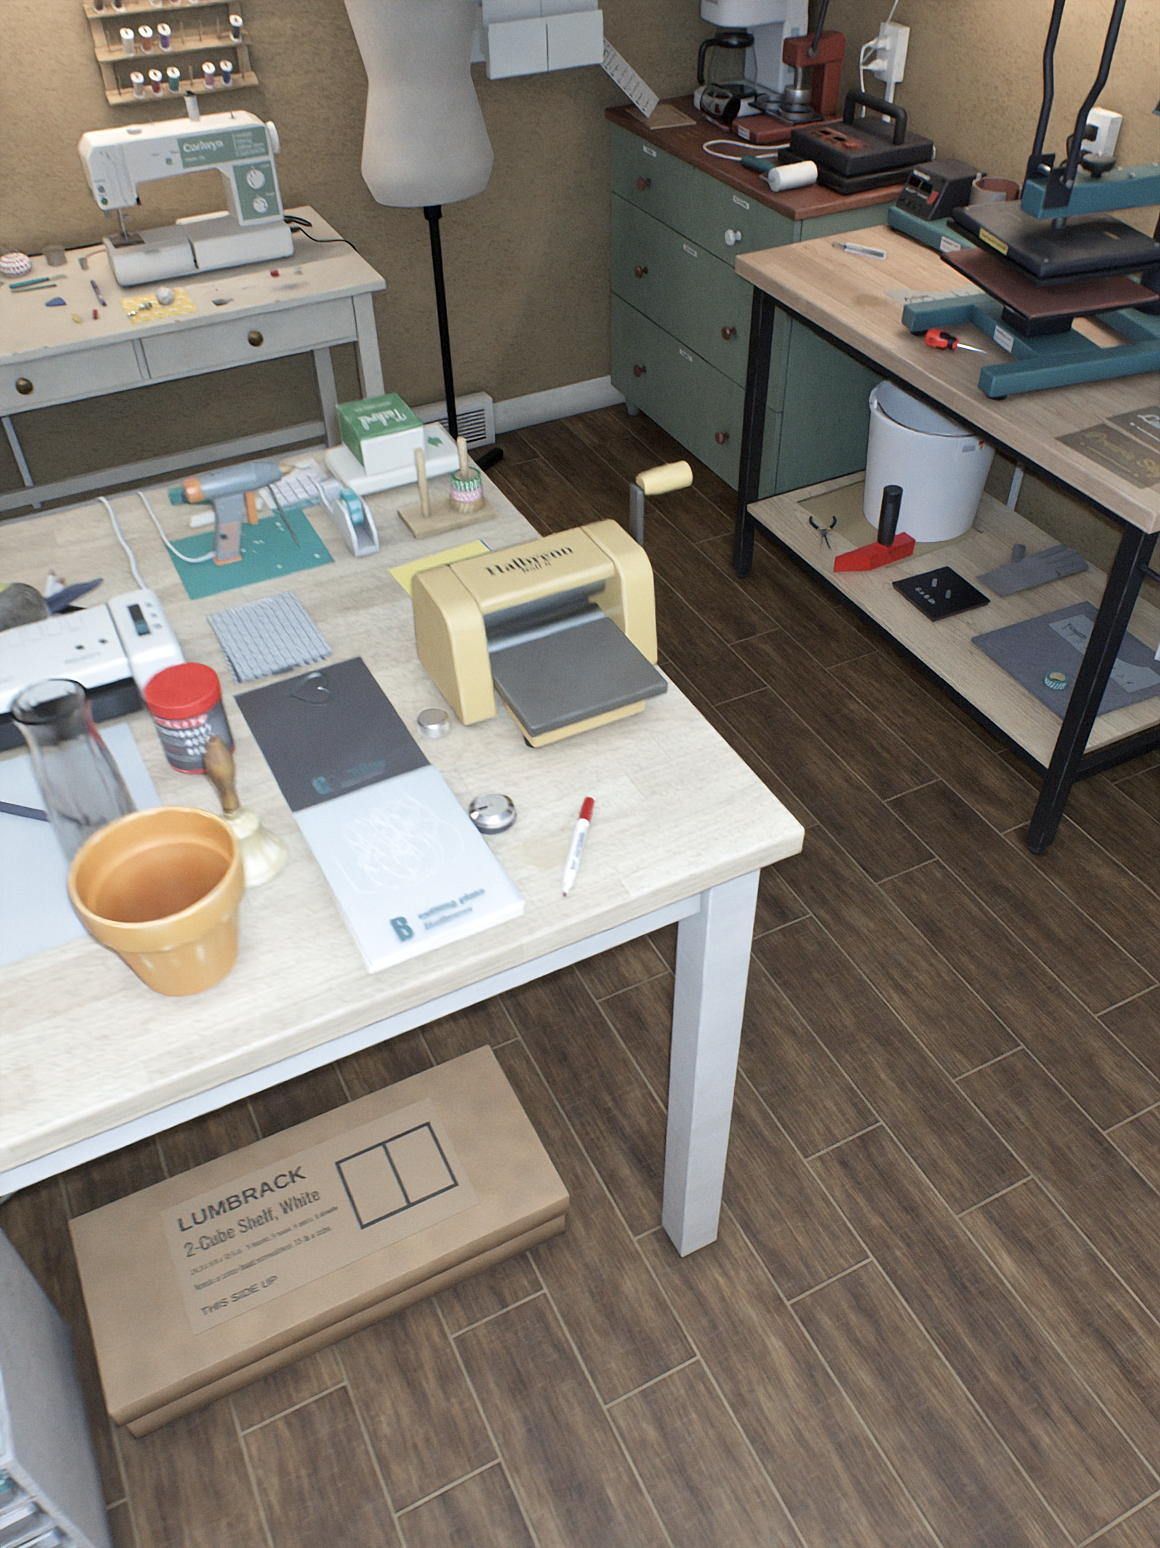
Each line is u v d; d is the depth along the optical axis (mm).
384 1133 1892
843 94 3143
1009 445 2111
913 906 2365
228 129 2655
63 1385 1636
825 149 2788
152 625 1404
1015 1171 1959
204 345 2689
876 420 2785
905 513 2849
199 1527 1606
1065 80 2536
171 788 1315
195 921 1026
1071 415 2114
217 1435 1688
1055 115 2585
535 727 1287
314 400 3454
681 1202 1764
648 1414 1700
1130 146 2449
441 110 2813
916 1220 1901
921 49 2860
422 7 2654
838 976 2245
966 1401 1707
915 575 2769
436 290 3155
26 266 2786
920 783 2614
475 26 2968
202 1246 1763
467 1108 1922
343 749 1356
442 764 1337
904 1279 1834
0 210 2833
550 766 1333
